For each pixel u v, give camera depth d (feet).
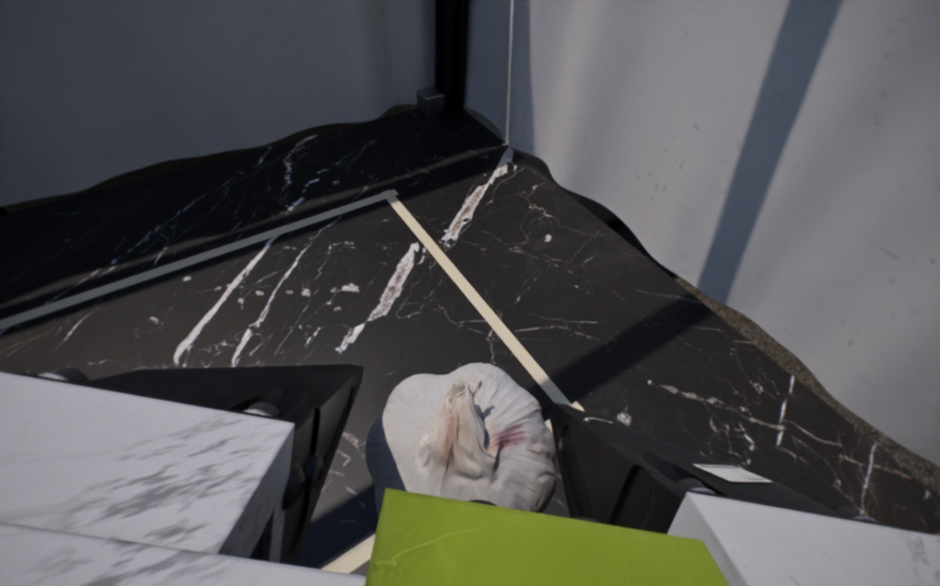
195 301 1.677
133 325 1.593
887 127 1.198
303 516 0.266
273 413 0.216
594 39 1.780
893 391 1.400
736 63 1.399
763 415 1.502
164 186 2.102
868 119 1.217
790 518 0.204
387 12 2.322
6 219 1.902
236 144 2.307
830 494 1.344
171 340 1.562
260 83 2.178
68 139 1.918
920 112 1.135
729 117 1.477
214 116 2.170
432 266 1.864
